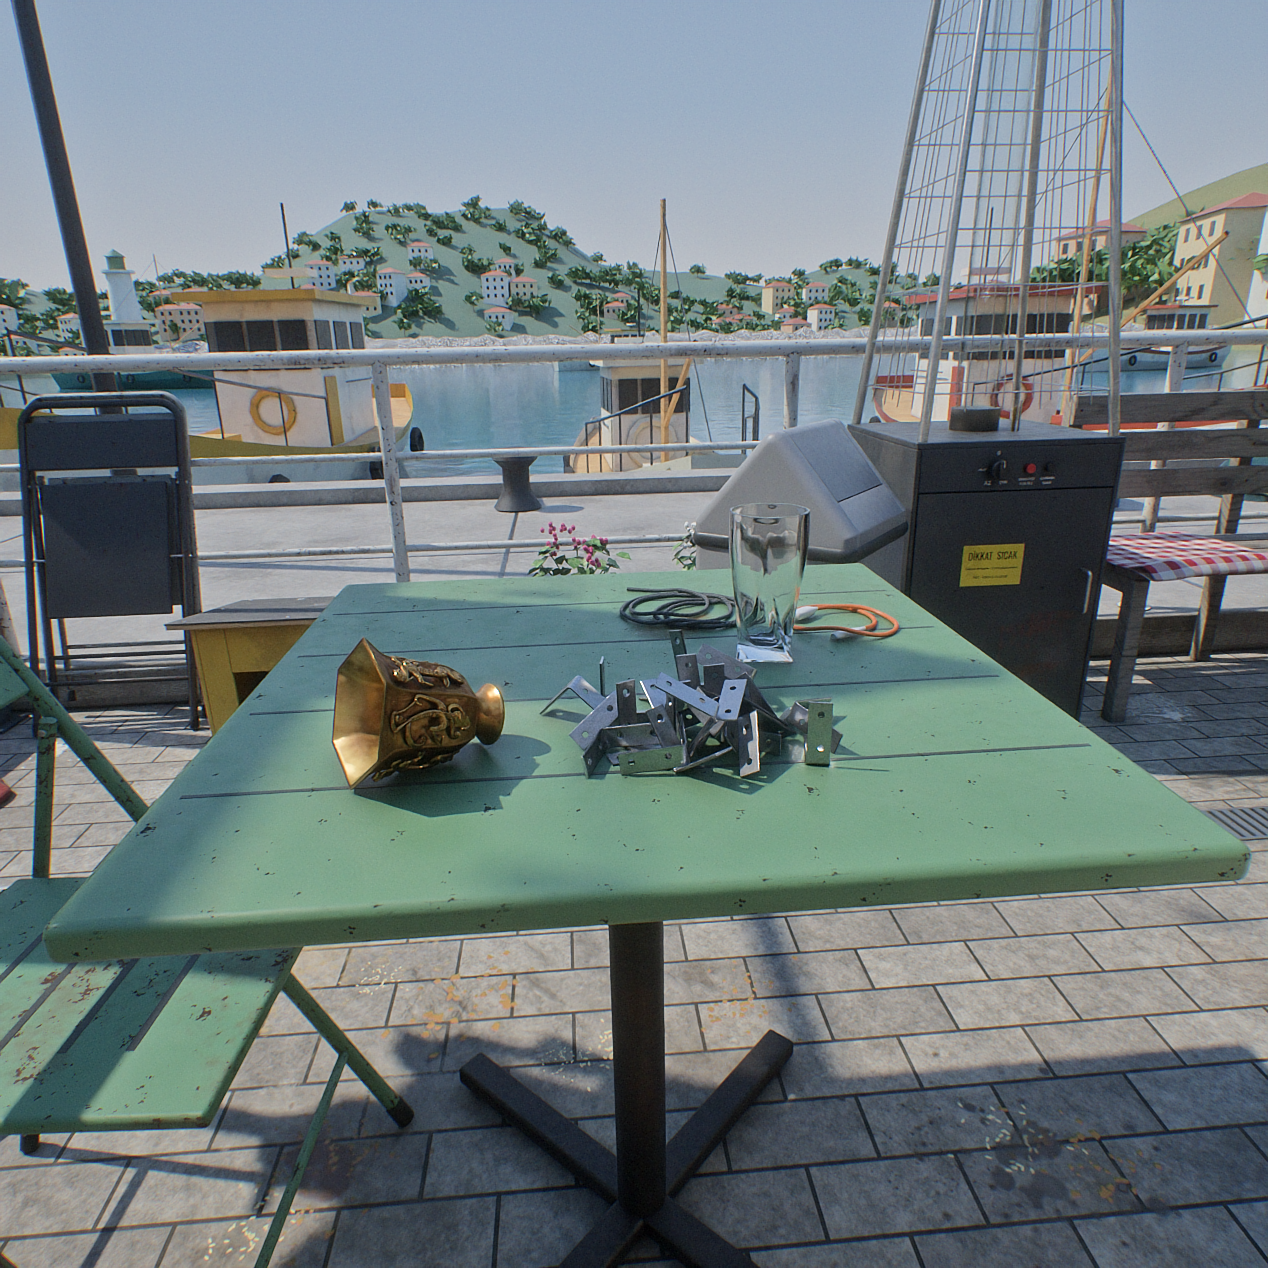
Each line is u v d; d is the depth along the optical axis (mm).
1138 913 1576
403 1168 1119
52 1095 697
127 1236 1041
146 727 2450
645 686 710
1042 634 2108
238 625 1985
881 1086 1225
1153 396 2447
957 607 2066
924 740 647
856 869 493
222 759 642
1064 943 1503
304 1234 1038
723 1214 1051
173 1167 1127
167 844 533
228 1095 1234
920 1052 1282
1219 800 1947
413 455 2505
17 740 2386
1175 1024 1323
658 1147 982
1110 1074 1236
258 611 2153
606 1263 961
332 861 511
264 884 491
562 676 787
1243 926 1536
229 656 2063
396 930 474
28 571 2381
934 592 2048
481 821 551
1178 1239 1010
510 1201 1073
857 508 1753
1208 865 505
